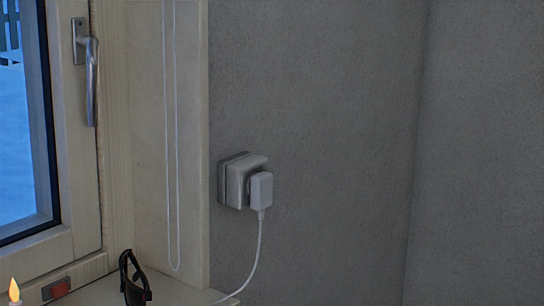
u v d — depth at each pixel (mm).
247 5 1143
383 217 1634
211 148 1154
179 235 1192
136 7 1121
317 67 1319
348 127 1442
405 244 1747
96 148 1174
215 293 1189
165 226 1206
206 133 1119
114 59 1143
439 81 1605
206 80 1093
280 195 1321
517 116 1523
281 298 1398
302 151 1342
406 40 1537
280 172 1306
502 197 1586
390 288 1739
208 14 1083
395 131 1588
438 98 1616
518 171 1550
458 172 1632
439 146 1644
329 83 1359
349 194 1502
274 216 1322
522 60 1488
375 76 1476
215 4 1090
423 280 1755
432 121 1639
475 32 1531
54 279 1150
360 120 1470
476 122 1578
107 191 1191
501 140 1555
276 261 1358
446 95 1604
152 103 1153
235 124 1184
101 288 1194
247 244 1280
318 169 1395
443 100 1611
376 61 1466
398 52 1523
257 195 1158
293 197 1353
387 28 1470
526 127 1517
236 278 1277
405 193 1689
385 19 1456
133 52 1149
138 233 1251
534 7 1449
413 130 1650
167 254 1221
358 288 1620
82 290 1187
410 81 1589
